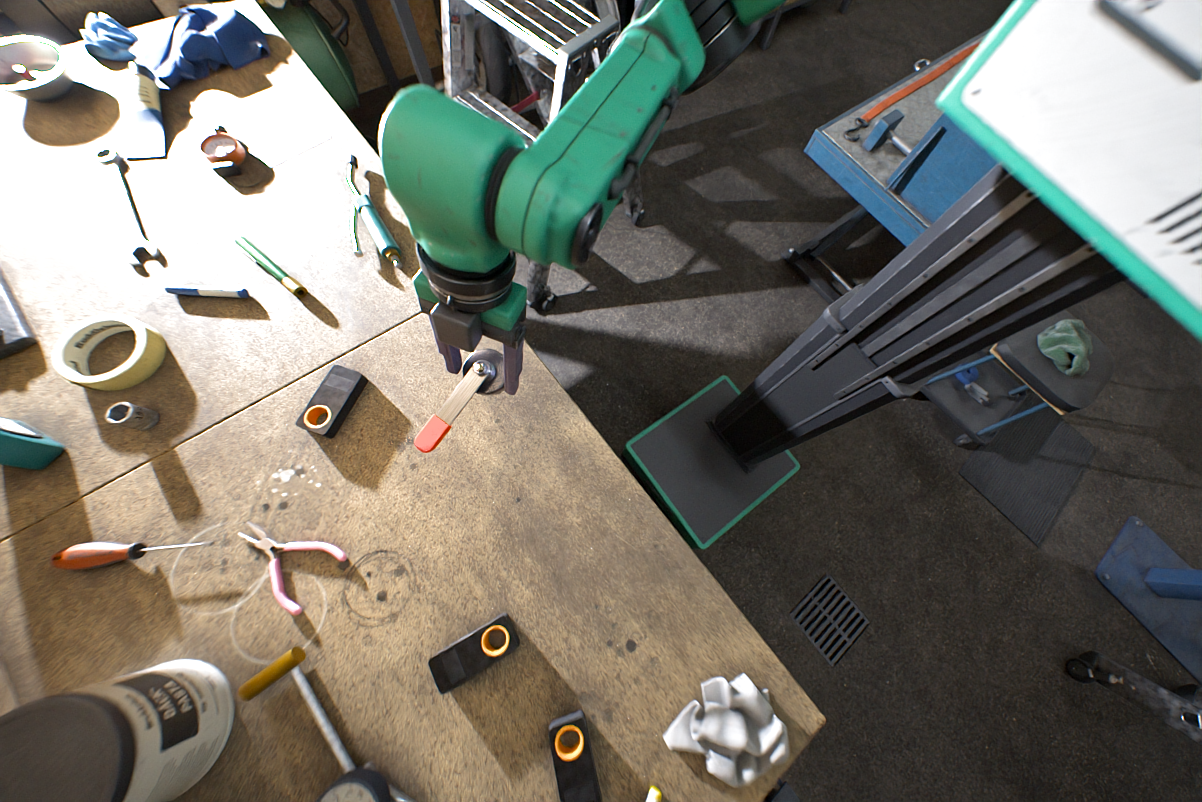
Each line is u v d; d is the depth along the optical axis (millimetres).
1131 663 1418
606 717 434
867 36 2391
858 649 1322
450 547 467
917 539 1464
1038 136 231
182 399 481
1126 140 207
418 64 1305
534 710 428
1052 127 225
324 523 459
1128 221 222
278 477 468
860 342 627
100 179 556
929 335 532
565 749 416
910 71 2335
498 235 232
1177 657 1437
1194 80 183
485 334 337
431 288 296
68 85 580
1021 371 1252
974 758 1264
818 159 1049
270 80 645
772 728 420
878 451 1554
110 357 486
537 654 445
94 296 506
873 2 2510
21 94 556
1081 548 1531
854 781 1206
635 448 1188
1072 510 1577
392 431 499
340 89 1316
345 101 1359
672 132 1950
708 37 326
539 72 1333
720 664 463
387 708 414
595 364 1523
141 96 578
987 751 1275
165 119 599
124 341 494
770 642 1297
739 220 1829
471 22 1058
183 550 435
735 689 448
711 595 485
